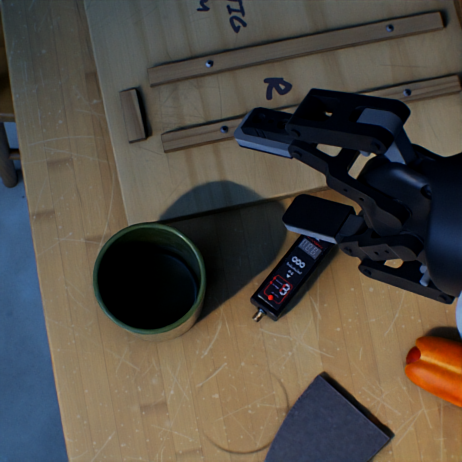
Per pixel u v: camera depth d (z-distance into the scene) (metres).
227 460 0.934
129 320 0.948
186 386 0.945
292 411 0.934
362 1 0.984
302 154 0.596
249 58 0.964
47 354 1.898
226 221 0.968
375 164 0.590
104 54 0.976
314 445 0.929
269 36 0.978
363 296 0.957
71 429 0.938
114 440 0.937
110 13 0.982
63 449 1.870
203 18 0.981
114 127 0.964
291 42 0.967
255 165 0.958
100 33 0.979
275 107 0.967
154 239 0.913
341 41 0.967
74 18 1.000
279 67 0.973
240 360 0.948
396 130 0.551
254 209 0.970
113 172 0.976
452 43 0.977
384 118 0.551
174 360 0.948
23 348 1.900
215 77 0.972
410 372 0.925
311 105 0.582
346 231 0.656
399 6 0.983
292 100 0.968
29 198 0.972
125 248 0.911
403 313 0.955
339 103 0.571
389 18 0.981
